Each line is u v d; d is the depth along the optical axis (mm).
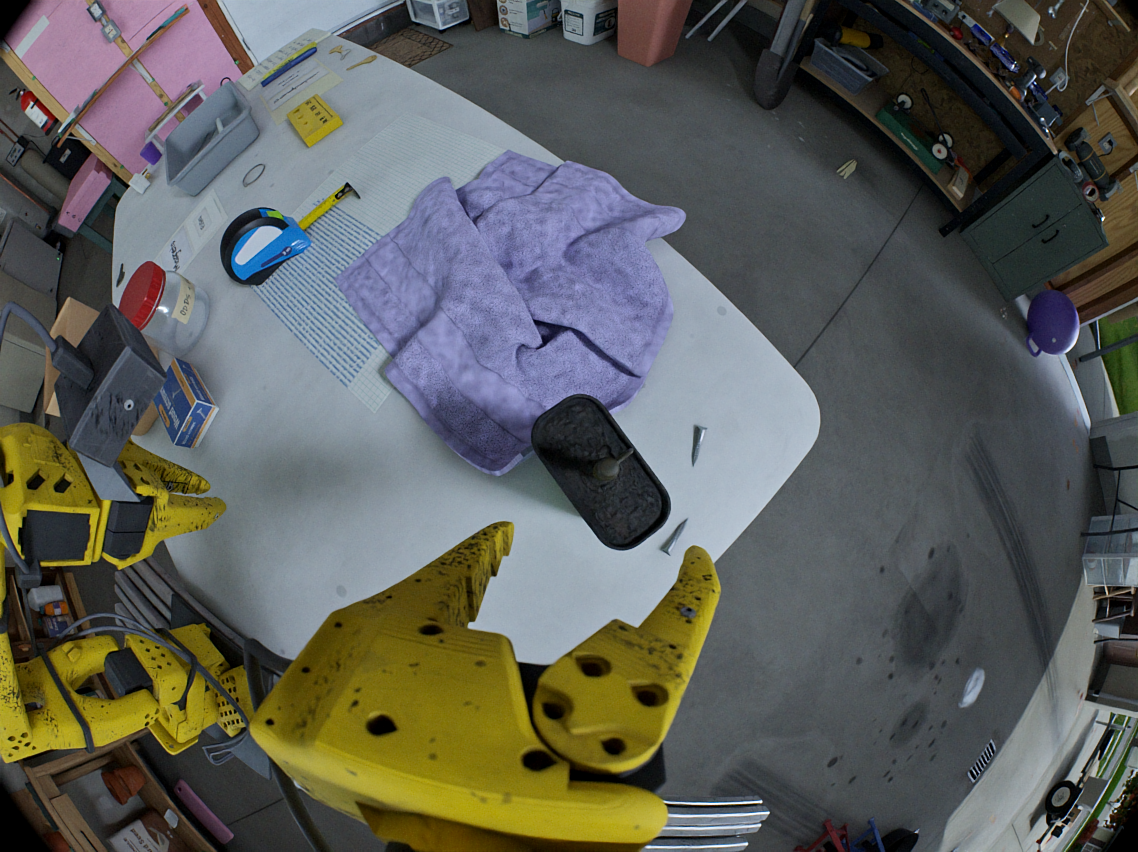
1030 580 952
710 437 296
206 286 312
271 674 211
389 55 1403
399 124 358
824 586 969
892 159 1377
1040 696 778
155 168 369
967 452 1068
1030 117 474
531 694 52
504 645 56
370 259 314
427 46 1419
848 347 1123
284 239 289
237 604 250
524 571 272
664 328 305
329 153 350
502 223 294
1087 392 1203
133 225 339
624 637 61
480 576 100
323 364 297
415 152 347
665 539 280
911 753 808
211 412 276
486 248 281
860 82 1121
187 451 275
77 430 51
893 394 1098
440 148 348
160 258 322
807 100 1421
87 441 55
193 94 793
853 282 1179
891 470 1045
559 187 323
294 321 305
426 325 270
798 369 1099
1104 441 989
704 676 914
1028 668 842
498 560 116
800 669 915
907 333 1151
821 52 1124
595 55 1401
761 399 303
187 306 267
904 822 699
